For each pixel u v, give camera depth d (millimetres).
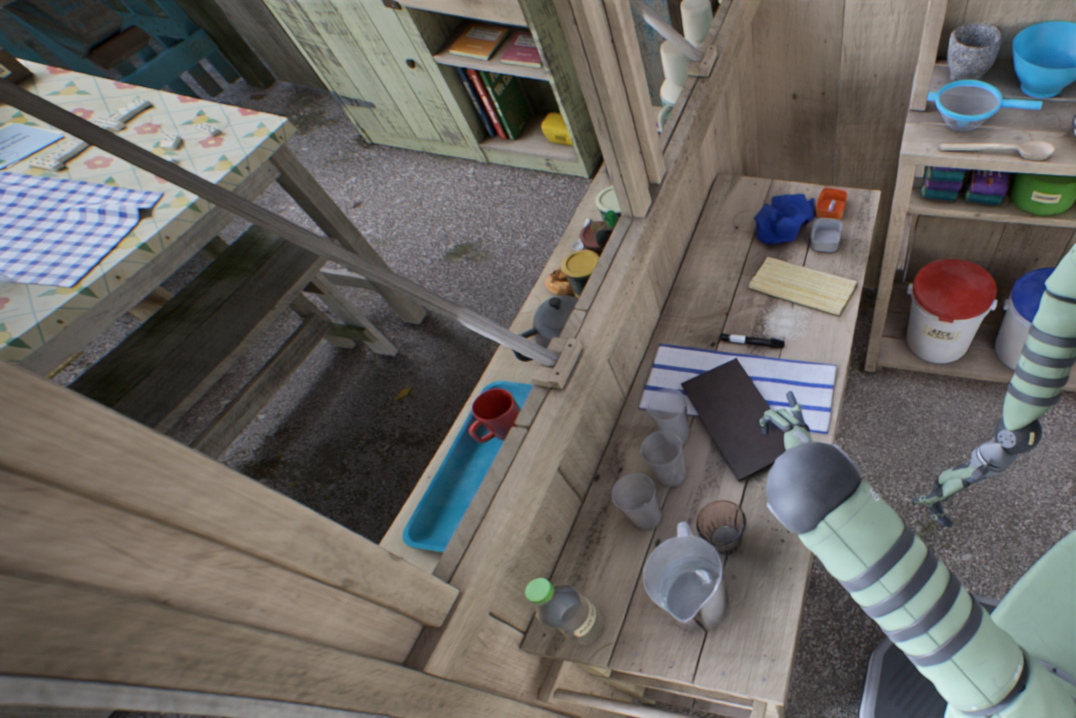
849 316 1387
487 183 3008
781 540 1101
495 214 2891
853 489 592
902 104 1905
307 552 571
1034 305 2034
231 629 522
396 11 2568
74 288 1542
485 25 2815
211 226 1808
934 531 2002
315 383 2384
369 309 2583
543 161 3009
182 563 502
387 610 712
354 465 2191
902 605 582
